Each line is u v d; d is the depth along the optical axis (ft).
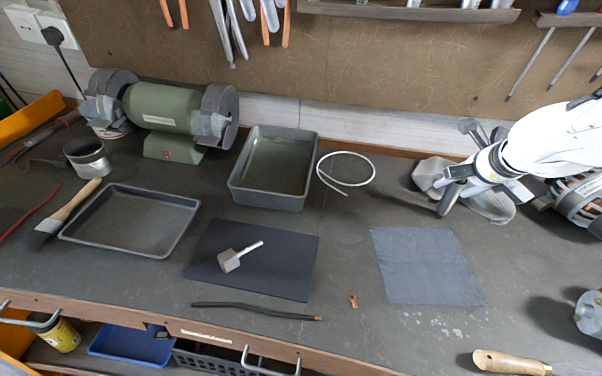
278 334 1.996
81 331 3.939
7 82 3.445
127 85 2.985
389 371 1.879
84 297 2.155
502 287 2.265
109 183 2.874
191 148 2.989
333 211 2.694
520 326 2.093
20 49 3.398
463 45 2.396
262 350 2.239
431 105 2.733
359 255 2.399
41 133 2.976
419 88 2.656
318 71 2.724
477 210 2.734
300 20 2.488
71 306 2.210
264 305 2.118
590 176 2.480
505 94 2.574
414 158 3.179
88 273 2.271
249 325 2.030
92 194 2.779
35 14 3.000
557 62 2.380
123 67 3.118
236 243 2.433
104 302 2.131
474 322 2.092
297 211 2.650
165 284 2.213
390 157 3.204
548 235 2.583
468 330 2.057
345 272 2.298
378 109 2.979
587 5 2.161
